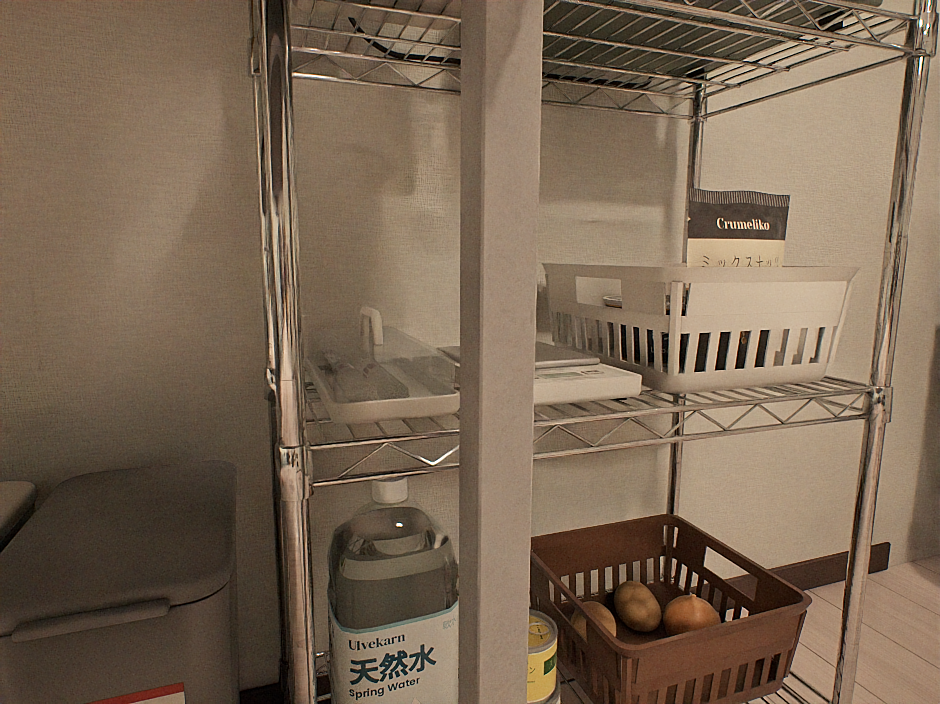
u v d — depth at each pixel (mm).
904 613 1048
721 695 680
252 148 681
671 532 874
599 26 574
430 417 479
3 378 631
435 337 793
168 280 672
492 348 331
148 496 569
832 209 1007
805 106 953
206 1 644
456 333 803
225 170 675
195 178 666
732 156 918
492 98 309
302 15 679
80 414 661
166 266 669
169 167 655
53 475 661
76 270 639
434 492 827
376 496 504
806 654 938
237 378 713
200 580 427
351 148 719
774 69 681
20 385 637
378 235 746
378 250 749
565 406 881
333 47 695
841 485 1120
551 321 760
